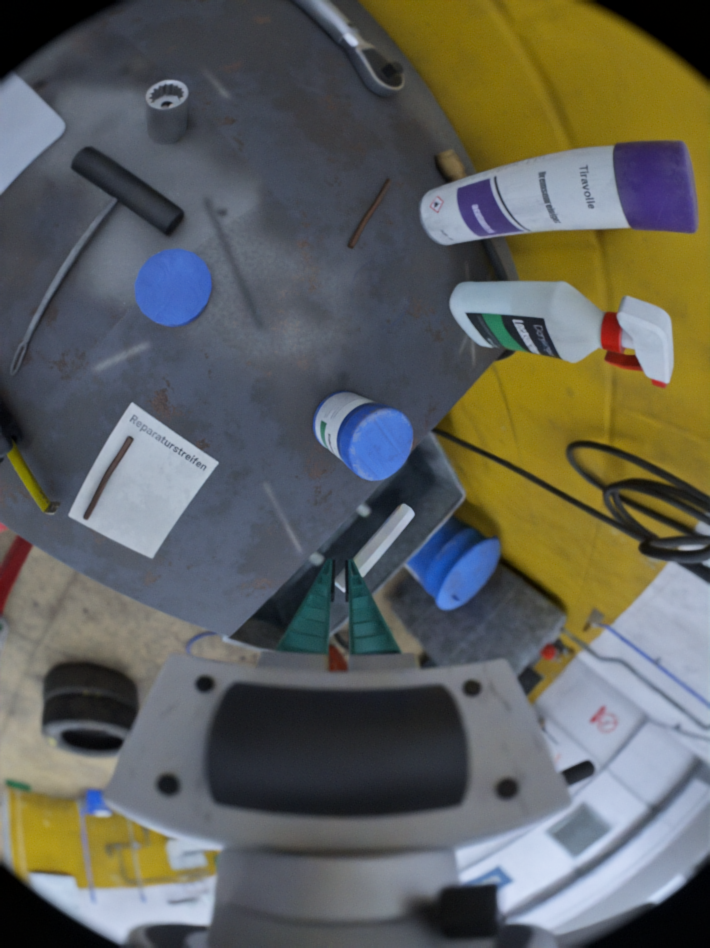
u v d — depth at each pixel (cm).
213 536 27.7
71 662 102.6
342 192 19.9
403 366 30.6
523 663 128.9
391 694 6.6
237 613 33.0
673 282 17.2
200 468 24.4
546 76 9.2
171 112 8.7
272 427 26.5
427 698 6.3
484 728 6.4
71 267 12.9
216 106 11.6
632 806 100.3
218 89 10.7
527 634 137.0
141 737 5.2
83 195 10.8
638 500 45.3
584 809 126.1
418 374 32.0
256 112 13.2
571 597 123.3
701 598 39.9
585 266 25.1
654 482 33.0
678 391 25.2
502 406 64.3
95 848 98.3
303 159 17.1
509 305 23.7
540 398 51.6
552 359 41.8
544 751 5.3
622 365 21.2
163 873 122.4
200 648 142.7
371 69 12.6
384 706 6.1
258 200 17.5
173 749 5.2
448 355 32.9
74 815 118.6
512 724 6.4
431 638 166.3
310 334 24.6
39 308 12.4
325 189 19.2
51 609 90.4
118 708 100.8
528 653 130.4
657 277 18.5
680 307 18.4
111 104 7.5
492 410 69.0
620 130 9.5
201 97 10.6
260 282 20.7
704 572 30.5
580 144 13.6
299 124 15.1
